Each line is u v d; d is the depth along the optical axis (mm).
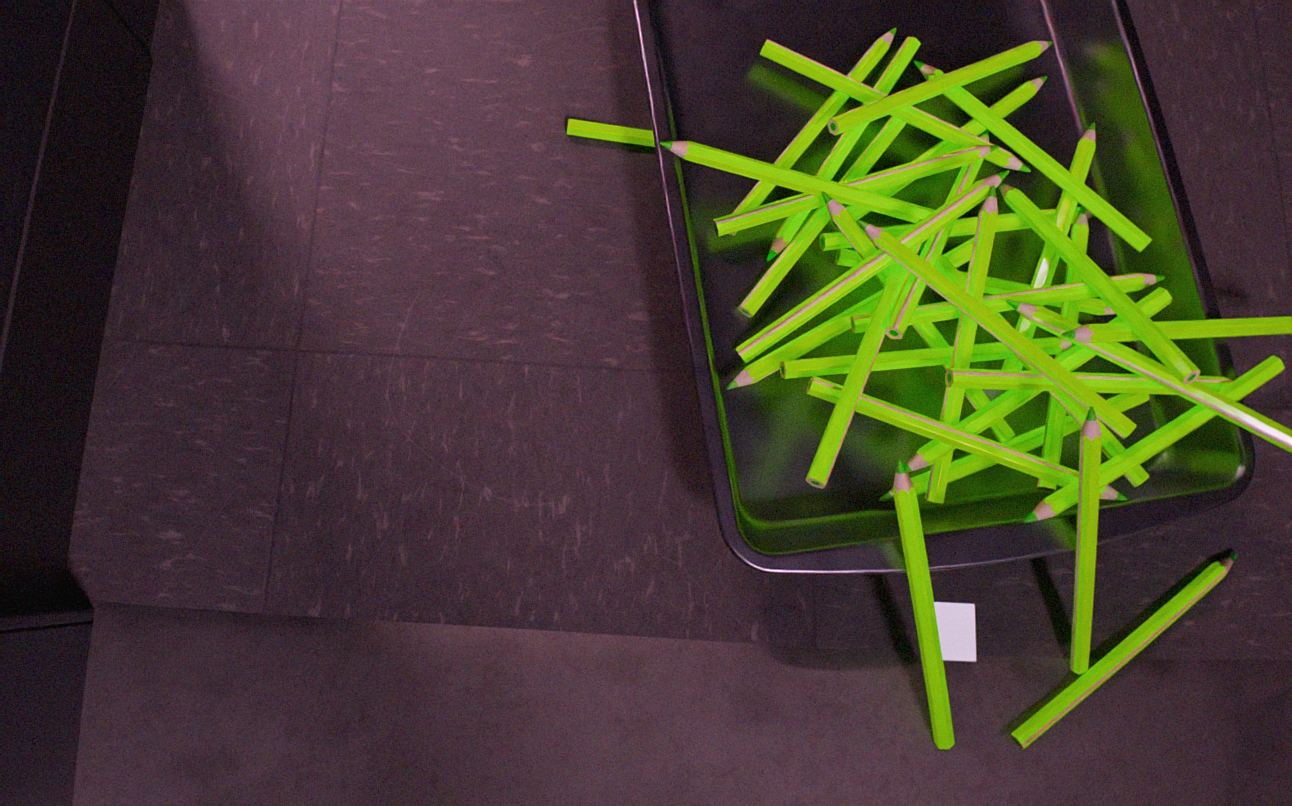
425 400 569
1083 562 493
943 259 554
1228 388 510
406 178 602
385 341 577
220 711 524
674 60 608
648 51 553
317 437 563
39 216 497
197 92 615
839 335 570
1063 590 546
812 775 519
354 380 572
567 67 621
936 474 532
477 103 615
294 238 592
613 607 542
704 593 545
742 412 555
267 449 562
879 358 535
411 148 607
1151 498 508
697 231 581
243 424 565
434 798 515
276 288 585
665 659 534
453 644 535
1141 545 553
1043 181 603
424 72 619
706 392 506
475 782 517
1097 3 593
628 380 573
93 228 555
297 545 549
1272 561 550
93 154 550
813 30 619
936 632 493
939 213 533
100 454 560
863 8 625
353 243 592
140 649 531
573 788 516
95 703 524
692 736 523
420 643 535
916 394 564
